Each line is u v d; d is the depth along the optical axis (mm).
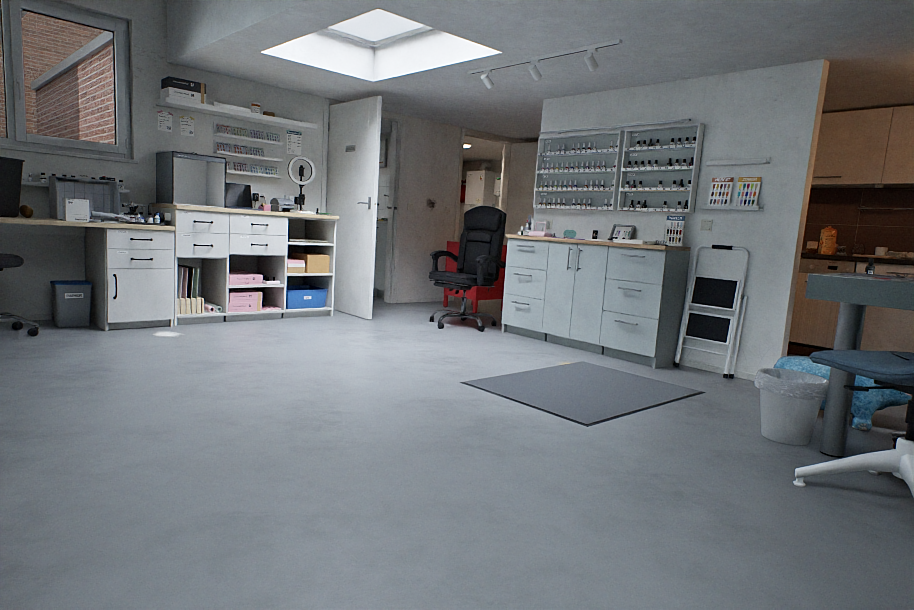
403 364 3901
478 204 10166
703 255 4325
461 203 10923
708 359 4329
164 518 1797
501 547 1750
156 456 2234
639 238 4691
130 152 4893
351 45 4880
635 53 3833
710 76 4244
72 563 1555
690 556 1775
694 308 4389
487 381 3587
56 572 1515
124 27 4755
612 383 3740
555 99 5232
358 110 5526
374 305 6503
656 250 4205
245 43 4201
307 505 1927
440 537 1783
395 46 4819
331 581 1537
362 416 2822
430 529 1825
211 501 1916
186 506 1876
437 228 7064
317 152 5909
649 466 2443
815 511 2141
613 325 4482
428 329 5247
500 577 1601
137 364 3492
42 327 4328
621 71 4268
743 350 4148
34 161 4439
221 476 2098
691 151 4354
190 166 5098
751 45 3558
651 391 3610
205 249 4739
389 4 3250
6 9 4280
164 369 3421
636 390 3610
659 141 4532
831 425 2702
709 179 4274
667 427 2963
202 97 4926
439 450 2461
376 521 1852
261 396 3031
